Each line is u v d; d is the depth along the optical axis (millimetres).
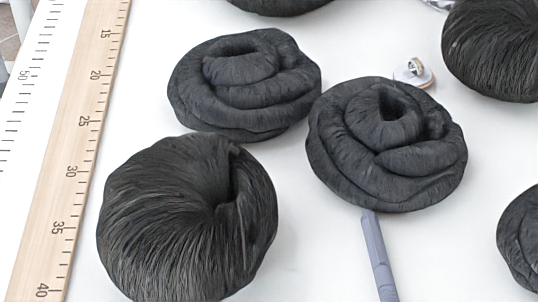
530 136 695
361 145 645
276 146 700
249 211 581
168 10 819
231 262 573
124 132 718
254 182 600
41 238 644
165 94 746
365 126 647
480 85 705
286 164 687
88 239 648
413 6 807
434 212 650
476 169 675
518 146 688
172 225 567
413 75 733
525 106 717
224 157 605
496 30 683
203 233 565
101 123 719
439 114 665
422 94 681
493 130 701
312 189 669
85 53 777
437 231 638
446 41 715
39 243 641
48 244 640
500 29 682
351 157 637
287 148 698
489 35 685
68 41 797
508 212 622
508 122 706
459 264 618
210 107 681
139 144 709
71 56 783
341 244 634
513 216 604
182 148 610
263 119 683
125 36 798
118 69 769
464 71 706
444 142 645
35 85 760
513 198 655
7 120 733
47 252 635
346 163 637
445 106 721
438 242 632
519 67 681
